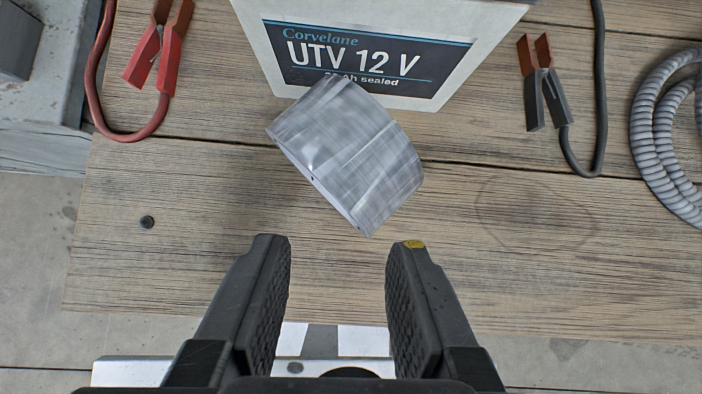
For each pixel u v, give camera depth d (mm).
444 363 60
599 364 1159
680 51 300
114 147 250
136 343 1051
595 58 288
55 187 1092
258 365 69
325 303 247
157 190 248
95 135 250
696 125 278
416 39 168
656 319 266
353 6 148
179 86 260
